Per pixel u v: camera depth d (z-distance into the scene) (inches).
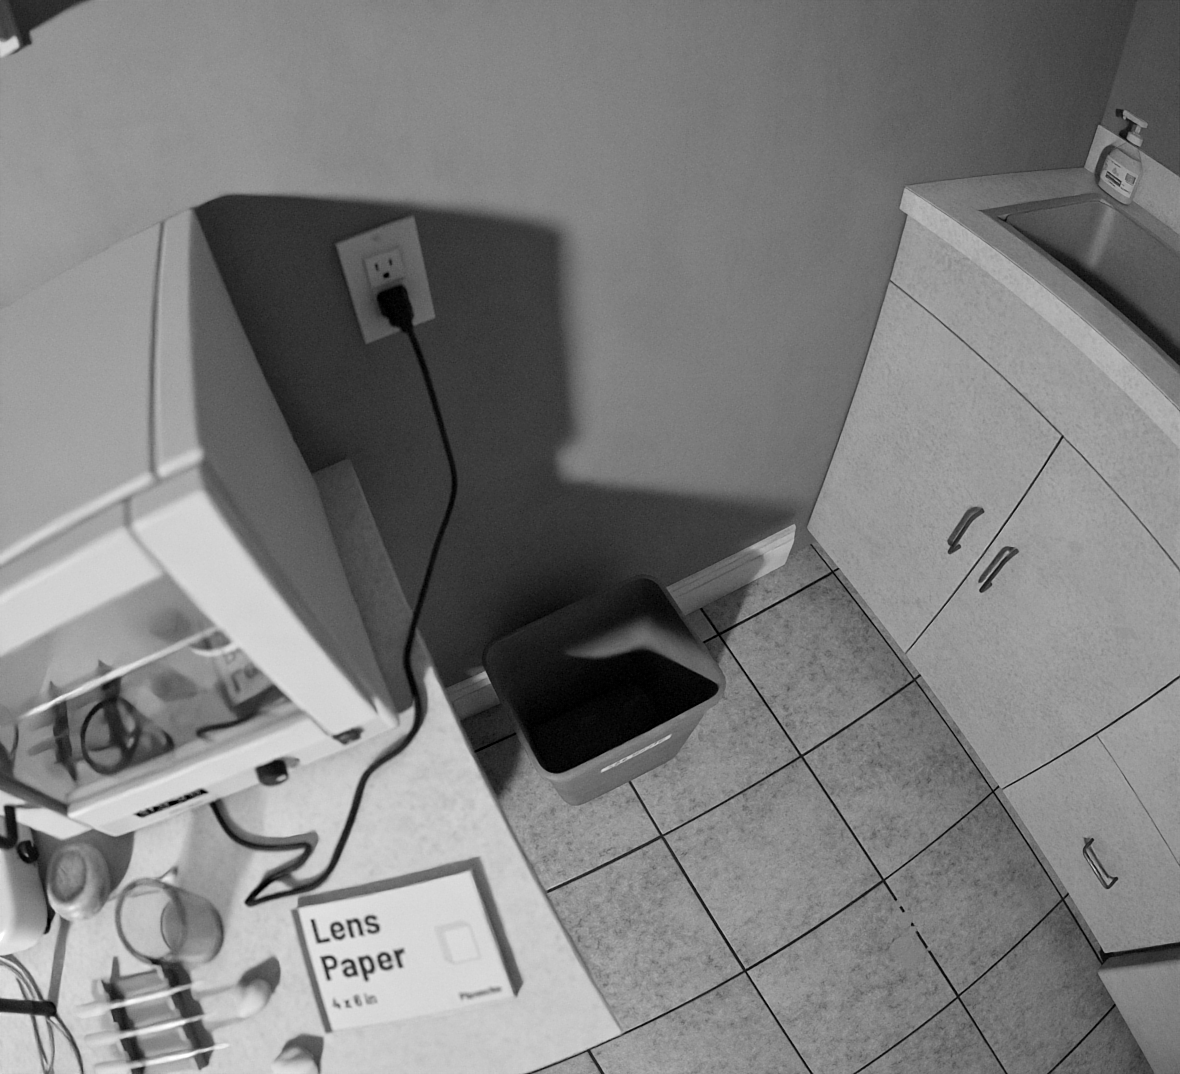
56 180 13.23
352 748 20.16
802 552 59.09
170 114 13.94
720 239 27.80
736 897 42.26
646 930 41.22
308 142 16.95
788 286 32.15
